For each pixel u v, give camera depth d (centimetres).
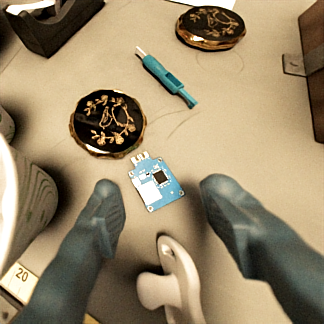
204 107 17.1
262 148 14.7
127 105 16.6
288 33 20.0
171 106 17.6
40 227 9.4
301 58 18.0
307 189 13.0
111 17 25.4
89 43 23.4
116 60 21.4
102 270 12.3
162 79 18.0
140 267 12.1
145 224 13.3
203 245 12.3
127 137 15.2
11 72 22.7
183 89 17.0
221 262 11.7
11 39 25.9
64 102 19.4
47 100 19.8
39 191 8.6
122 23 24.5
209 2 23.9
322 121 14.4
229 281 11.3
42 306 5.7
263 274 6.3
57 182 15.5
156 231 13.0
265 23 21.2
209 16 20.9
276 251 5.6
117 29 24.0
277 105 16.3
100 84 20.0
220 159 14.7
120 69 20.6
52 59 22.8
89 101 17.4
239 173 14.1
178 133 16.2
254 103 16.6
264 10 22.2
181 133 16.2
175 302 9.5
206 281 11.4
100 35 23.9
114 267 12.3
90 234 8.6
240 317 10.5
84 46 23.2
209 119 16.5
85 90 19.8
